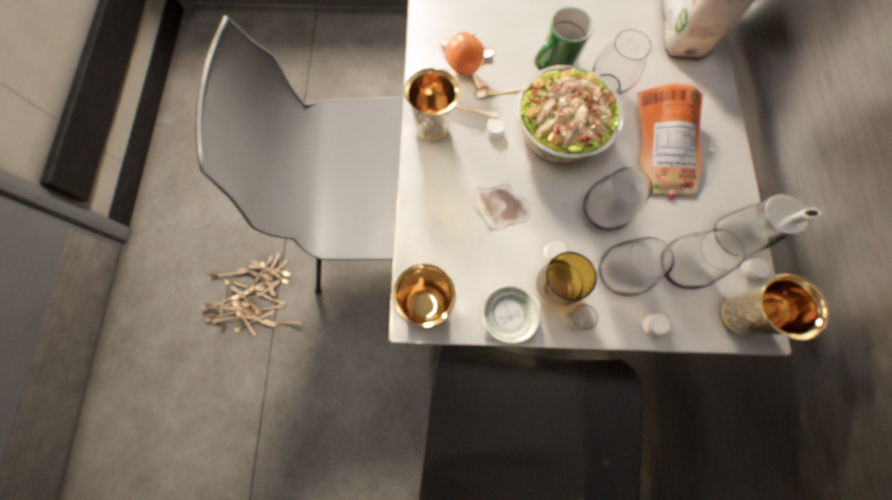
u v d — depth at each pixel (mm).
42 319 1168
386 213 1012
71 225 1252
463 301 663
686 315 657
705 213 705
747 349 642
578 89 686
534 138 673
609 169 728
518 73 784
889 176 534
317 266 1173
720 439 828
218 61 744
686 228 698
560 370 912
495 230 696
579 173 726
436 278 598
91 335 1336
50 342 1194
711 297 665
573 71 698
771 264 680
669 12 790
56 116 1190
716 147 741
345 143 1067
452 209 707
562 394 894
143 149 1539
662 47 801
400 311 550
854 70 583
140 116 1519
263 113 893
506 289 651
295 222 960
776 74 718
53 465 1215
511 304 653
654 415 1075
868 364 552
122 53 1385
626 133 748
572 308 660
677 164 700
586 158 734
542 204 710
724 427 818
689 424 929
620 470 842
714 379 851
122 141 1441
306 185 1019
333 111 1075
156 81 1598
